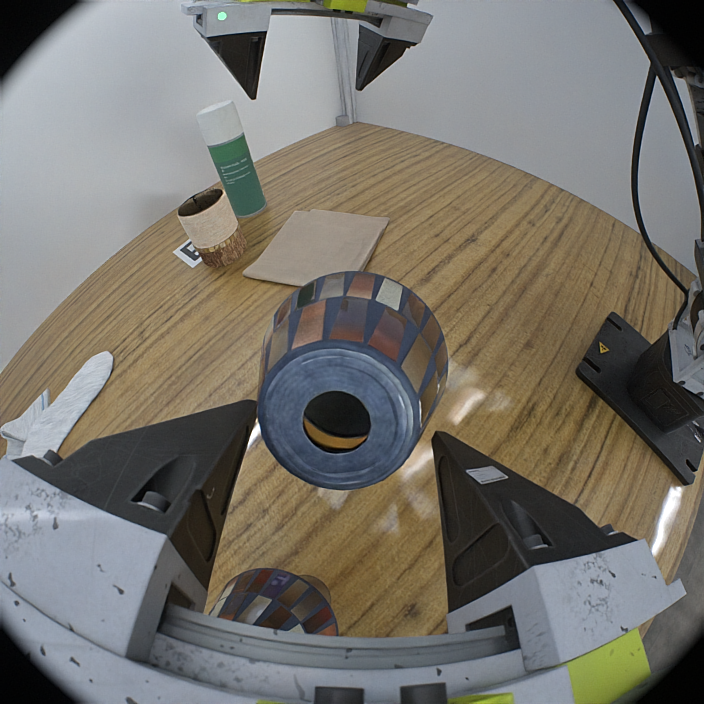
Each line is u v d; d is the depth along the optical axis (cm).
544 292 34.5
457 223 42.6
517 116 43.8
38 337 41.0
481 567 5.9
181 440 6.5
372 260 39.5
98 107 30.2
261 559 22.3
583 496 21.9
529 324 32.2
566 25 23.3
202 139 49.9
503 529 5.6
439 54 43.1
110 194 42.5
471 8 30.7
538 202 45.3
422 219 43.6
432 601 19.4
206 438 6.9
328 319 7.8
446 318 33.6
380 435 7.1
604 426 24.9
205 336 35.6
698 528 62.1
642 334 29.8
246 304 37.6
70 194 36.0
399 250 40.1
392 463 7.1
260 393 7.1
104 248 47.8
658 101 21.9
